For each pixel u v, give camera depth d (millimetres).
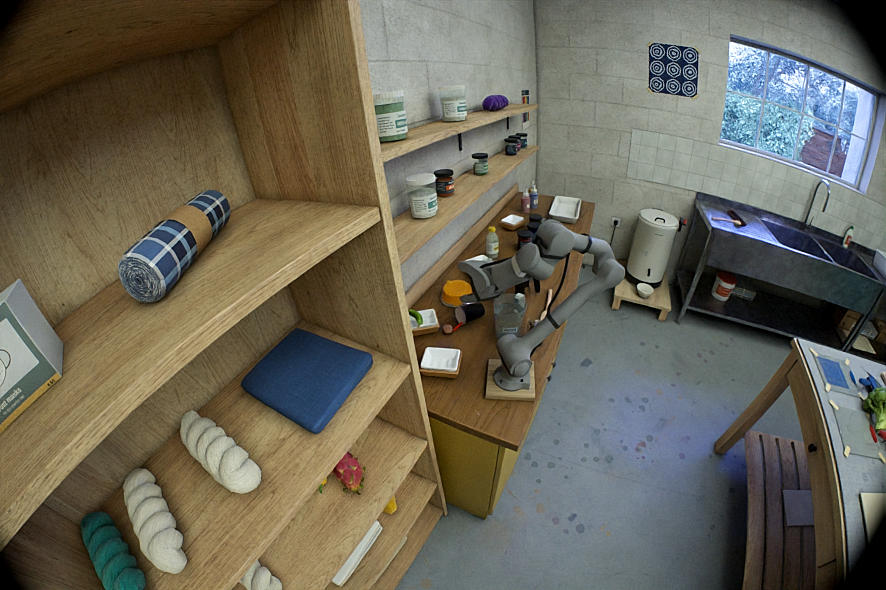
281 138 472
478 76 1368
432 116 1125
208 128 472
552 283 1324
